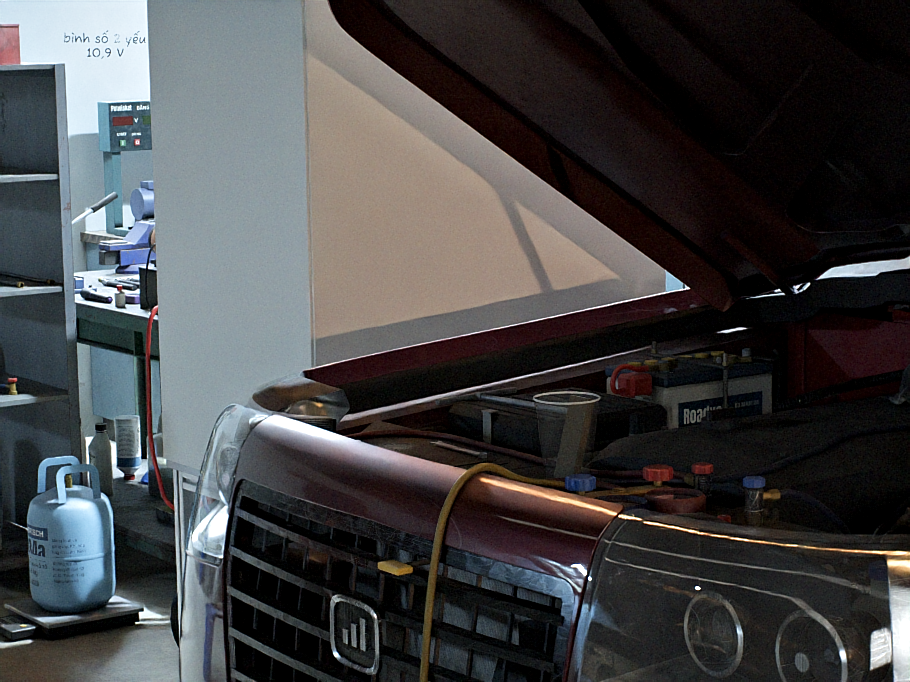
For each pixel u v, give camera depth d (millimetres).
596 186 4263
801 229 4184
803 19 3405
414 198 4361
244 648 3429
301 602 3298
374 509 3096
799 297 4270
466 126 4415
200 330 4607
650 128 3970
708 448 3404
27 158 7081
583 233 4614
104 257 7764
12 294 6792
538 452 3750
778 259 4278
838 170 3969
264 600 3349
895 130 3675
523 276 4536
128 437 7665
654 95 3894
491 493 2942
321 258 4252
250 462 3427
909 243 4108
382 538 3076
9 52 6741
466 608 3339
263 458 3389
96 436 7449
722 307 4484
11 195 7206
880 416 3611
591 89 3896
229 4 4386
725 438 3452
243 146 4396
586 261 4626
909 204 3998
